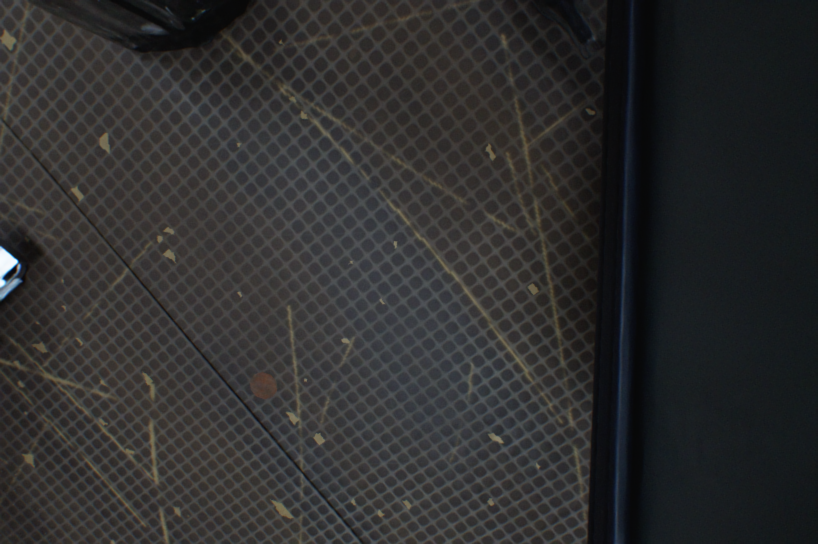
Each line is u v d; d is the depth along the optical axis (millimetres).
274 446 177
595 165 144
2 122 166
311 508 180
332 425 172
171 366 176
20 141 166
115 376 180
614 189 87
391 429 169
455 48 142
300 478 178
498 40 140
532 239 150
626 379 80
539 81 141
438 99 146
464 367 161
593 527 87
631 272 81
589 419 159
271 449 177
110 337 177
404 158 150
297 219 159
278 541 185
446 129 147
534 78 141
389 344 163
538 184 147
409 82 146
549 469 165
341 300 162
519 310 155
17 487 196
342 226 157
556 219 148
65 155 165
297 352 168
